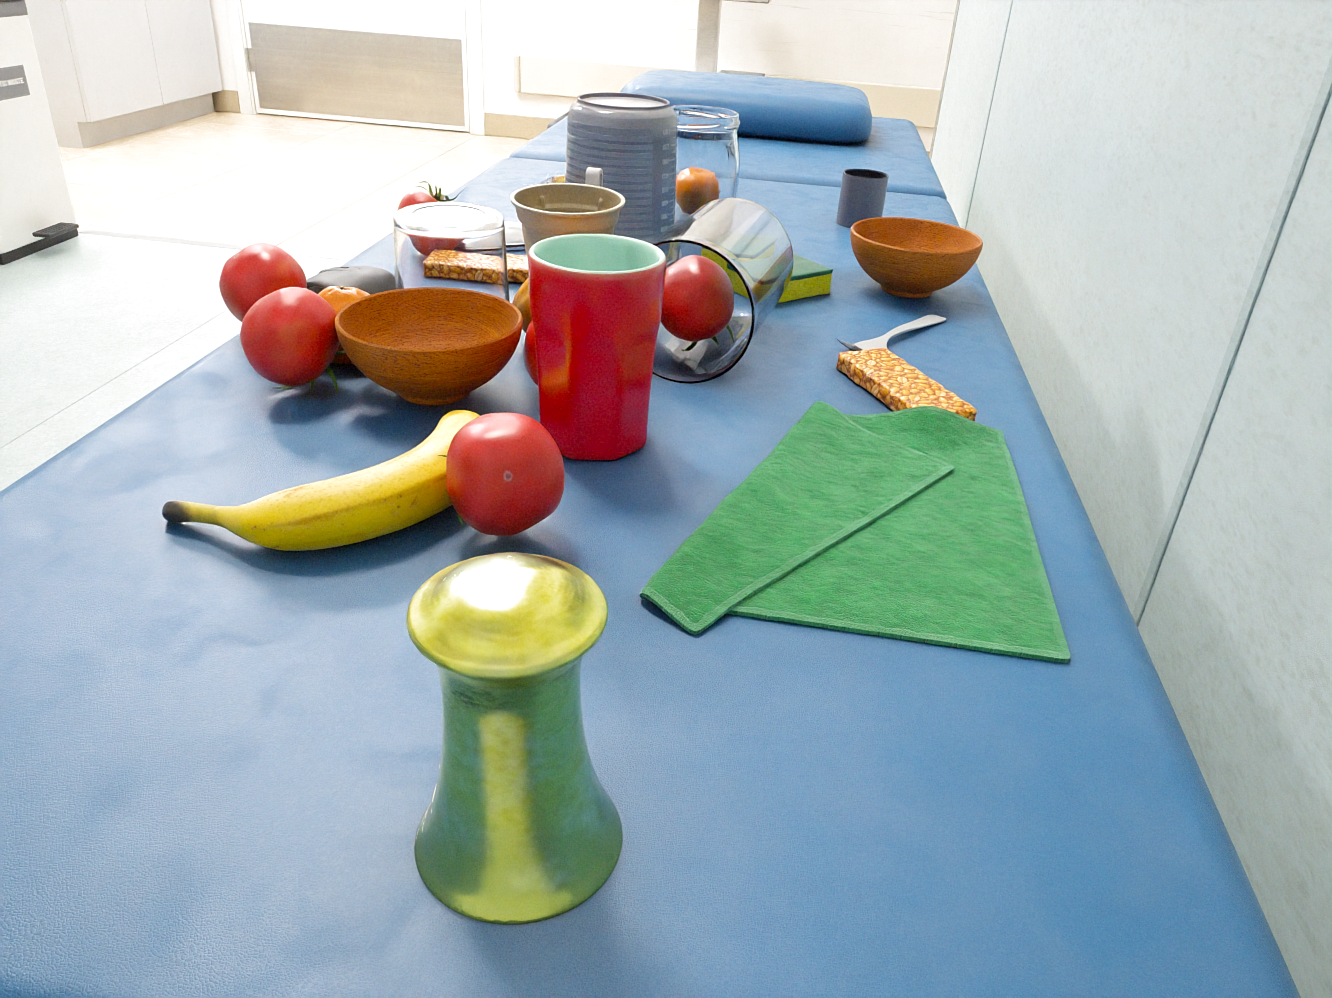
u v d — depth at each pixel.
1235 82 0.741
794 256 0.936
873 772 0.393
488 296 0.698
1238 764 0.614
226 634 0.443
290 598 0.468
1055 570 0.530
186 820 0.352
